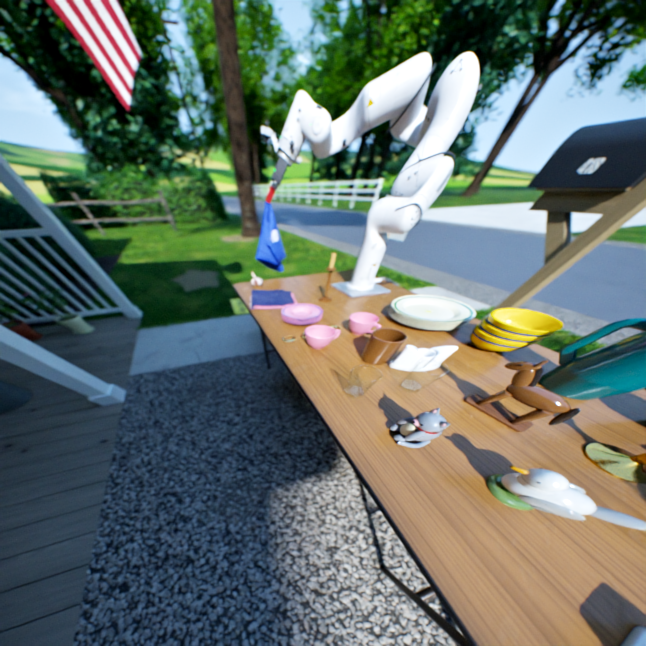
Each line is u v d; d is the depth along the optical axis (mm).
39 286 1732
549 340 1712
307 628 630
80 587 707
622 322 327
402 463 325
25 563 756
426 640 607
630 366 325
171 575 723
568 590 221
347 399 424
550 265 1106
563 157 932
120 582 713
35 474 995
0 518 863
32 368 922
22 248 2595
